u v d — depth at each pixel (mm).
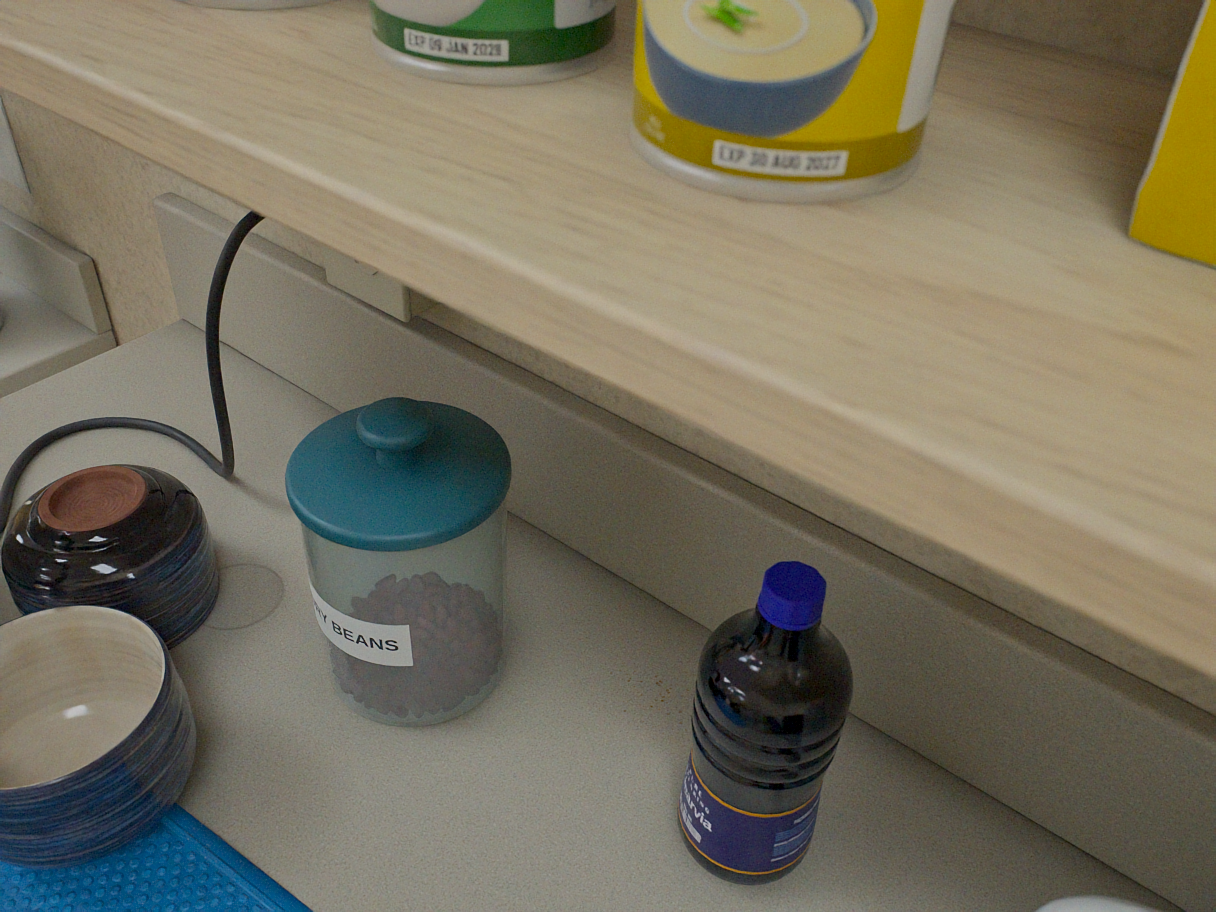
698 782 453
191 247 762
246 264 724
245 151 267
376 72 309
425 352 640
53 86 315
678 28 240
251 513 657
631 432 570
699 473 546
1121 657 454
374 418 470
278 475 686
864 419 186
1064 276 229
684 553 576
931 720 518
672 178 260
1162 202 233
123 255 878
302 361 738
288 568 621
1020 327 211
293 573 618
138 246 854
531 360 609
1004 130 293
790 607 387
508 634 588
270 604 599
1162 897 481
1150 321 215
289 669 563
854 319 211
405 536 451
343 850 483
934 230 243
